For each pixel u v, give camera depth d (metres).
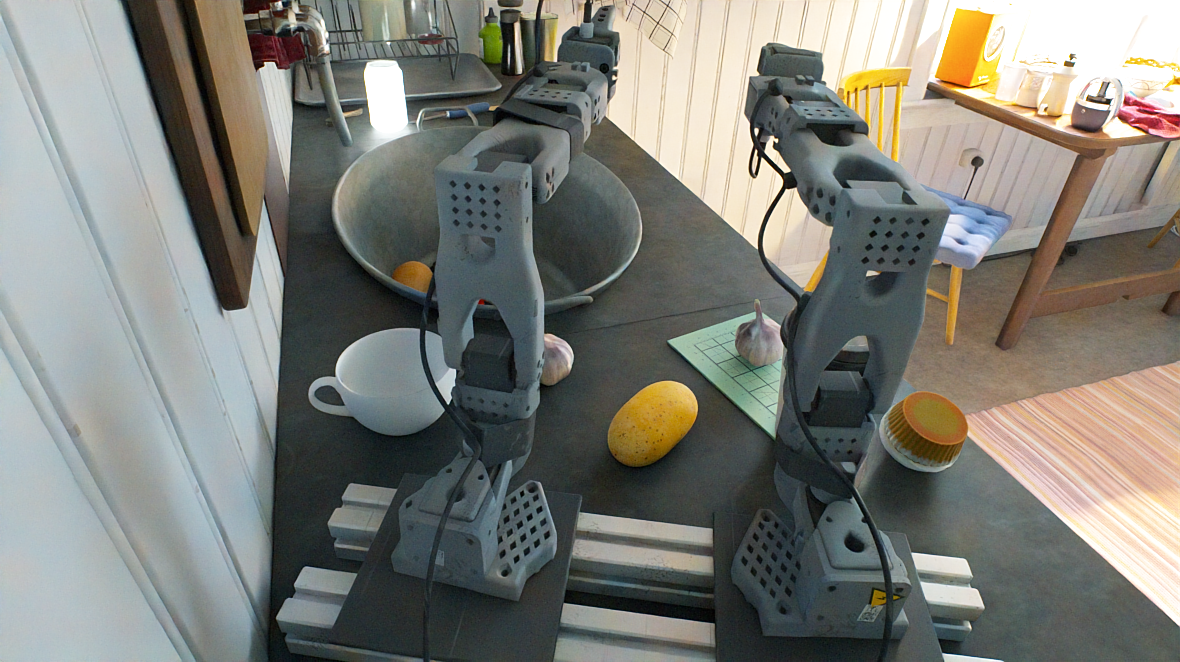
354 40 1.522
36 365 0.220
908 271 0.355
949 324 2.271
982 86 2.252
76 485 0.229
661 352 0.726
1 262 0.206
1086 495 1.758
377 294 0.807
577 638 0.422
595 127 1.330
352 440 0.606
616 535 0.481
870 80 2.070
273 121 1.018
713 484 0.574
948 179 2.567
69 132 0.271
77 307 0.254
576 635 0.423
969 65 2.188
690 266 0.882
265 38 0.813
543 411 0.644
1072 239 2.994
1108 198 2.947
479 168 0.377
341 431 0.615
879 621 0.385
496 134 0.426
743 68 2.040
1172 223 2.853
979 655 0.452
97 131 0.302
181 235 0.415
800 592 0.407
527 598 0.429
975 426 1.970
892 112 2.307
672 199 1.055
